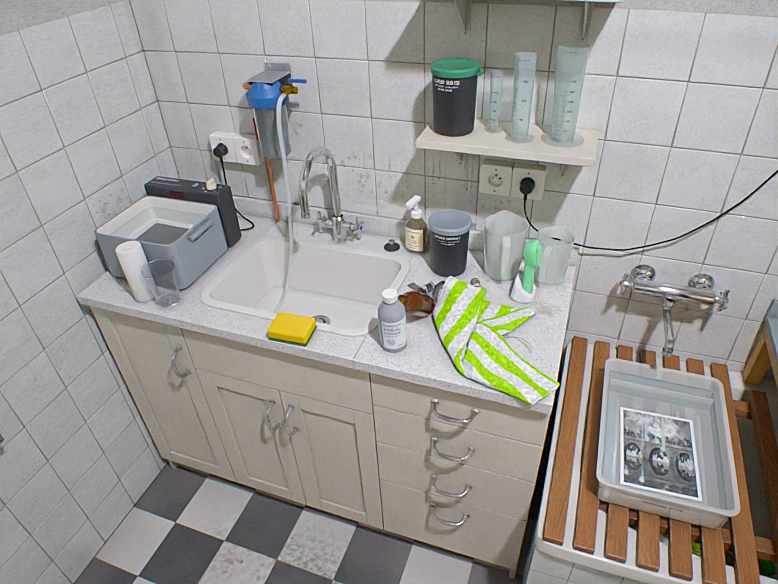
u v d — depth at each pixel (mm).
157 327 1511
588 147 1234
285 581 1716
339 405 1440
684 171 1307
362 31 1373
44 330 1473
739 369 1573
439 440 1379
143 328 1552
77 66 1422
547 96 1315
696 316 1522
